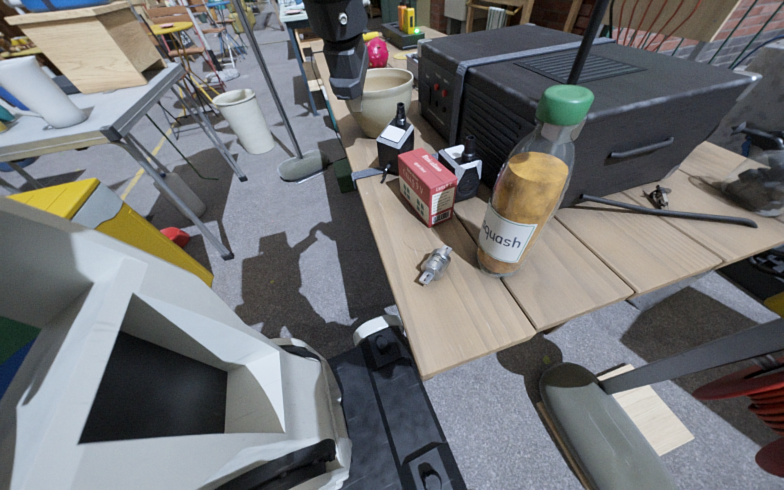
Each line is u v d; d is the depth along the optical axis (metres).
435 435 0.644
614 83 0.302
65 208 0.708
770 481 0.685
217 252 1.382
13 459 0.101
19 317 0.161
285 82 3.370
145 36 1.141
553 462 0.737
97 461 0.105
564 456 0.744
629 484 0.625
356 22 0.337
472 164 0.354
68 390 0.109
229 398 0.249
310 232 1.439
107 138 0.786
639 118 0.277
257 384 0.256
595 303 0.278
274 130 2.385
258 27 6.830
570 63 0.357
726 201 0.368
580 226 0.354
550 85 0.311
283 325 1.074
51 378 0.122
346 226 1.453
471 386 0.879
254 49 1.285
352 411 0.709
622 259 0.314
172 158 2.142
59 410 0.104
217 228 1.513
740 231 0.331
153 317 0.173
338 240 1.384
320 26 0.334
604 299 0.280
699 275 0.803
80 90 1.012
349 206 1.571
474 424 0.808
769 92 0.564
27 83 0.701
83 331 0.132
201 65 4.324
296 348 0.346
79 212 0.730
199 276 1.165
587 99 0.159
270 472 0.238
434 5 3.073
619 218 0.360
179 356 0.210
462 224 0.377
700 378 0.852
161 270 0.176
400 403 0.696
